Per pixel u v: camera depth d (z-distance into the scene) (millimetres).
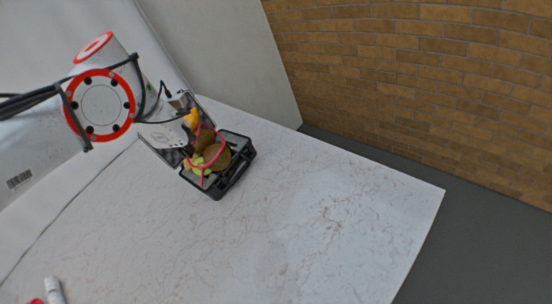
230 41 1311
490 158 986
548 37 479
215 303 400
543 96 609
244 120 830
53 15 624
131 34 884
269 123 765
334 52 1282
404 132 1336
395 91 1178
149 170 814
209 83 1304
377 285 339
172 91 1117
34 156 145
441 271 944
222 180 564
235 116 872
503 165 943
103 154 956
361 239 406
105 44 270
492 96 795
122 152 1052
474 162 1083
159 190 709
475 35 697
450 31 762
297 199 519
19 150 132
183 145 457
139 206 685
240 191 593
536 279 677
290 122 1979
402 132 1348
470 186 1177
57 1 617
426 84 1013
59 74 716
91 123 189
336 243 417
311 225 462
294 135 680
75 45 732
